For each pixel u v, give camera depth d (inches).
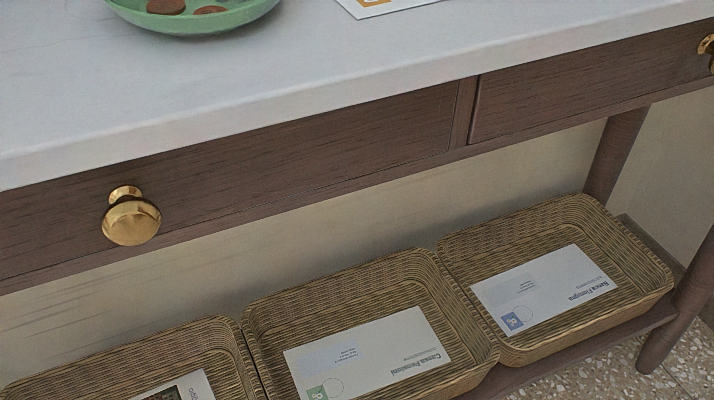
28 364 33.95
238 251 35.32
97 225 14.94
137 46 14.09
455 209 41.90
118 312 34.34
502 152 40.01
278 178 16.51
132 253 16.11
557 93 19.28
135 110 12.26
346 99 13.79
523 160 41.60
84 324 33.81
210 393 33.80
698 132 44.06
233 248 34.98
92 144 11.79
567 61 18.49
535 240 42.98
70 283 31.48
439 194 40.03
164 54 13.86
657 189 49.04
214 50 14.04
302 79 13.24
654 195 49.50
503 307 38.59
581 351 36.76
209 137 12.85
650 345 42.48
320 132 16.09
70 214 14.40
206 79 13.15
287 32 14.74
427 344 36.46
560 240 43.04
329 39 14.54
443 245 38.86
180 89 12.84
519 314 38.22
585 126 42.15
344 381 34.55
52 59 13.59
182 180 15.16
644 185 50.19
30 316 31.76
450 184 39.84
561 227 43.90
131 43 14.18
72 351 34.78
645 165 49.27
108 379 33.56
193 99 12.59
